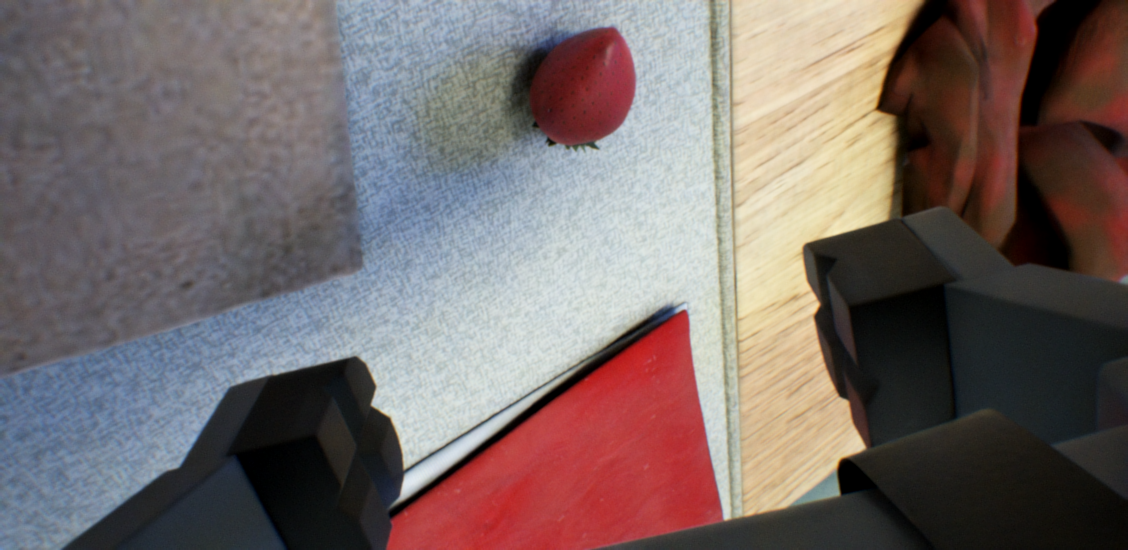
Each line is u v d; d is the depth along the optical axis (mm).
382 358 206
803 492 379
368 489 89
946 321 75
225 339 180
